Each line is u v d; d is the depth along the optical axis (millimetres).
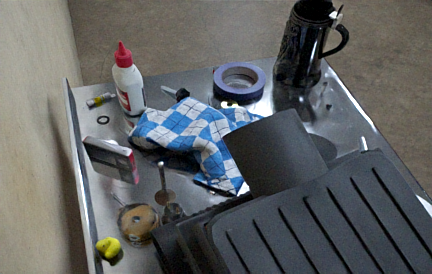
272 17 2623
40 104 833
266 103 932
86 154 830
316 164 448
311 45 874
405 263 442
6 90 597
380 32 2551
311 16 821
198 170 812
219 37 2481
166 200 760
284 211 438
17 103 644
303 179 436
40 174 678
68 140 1104
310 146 456
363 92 2212
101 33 2478
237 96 922
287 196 449
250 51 2405
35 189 620
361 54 2412
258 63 1017
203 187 788
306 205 449
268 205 442
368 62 2369
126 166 793
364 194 460
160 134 806
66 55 1661
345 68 2331
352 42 2481
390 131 2043
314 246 433
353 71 2317
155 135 799
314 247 433
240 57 2369
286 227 436
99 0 2695
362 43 2478
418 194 789
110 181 791
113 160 793
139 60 2332
